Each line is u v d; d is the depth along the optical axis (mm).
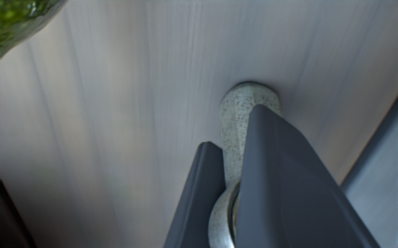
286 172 74
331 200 77
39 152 127
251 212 66
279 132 81
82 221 161
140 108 109
